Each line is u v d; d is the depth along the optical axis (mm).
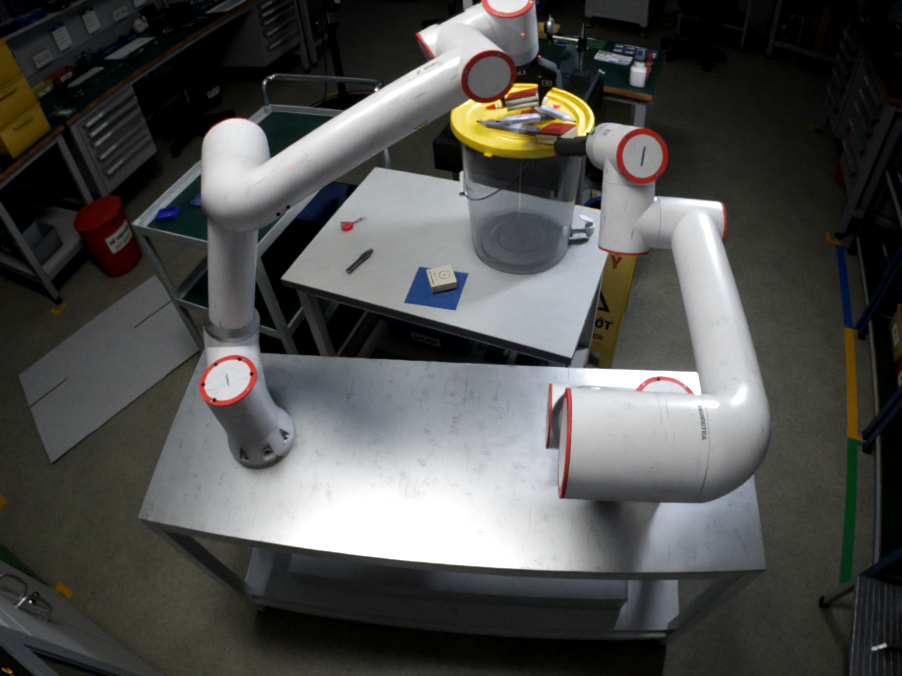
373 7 5071
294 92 3895
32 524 1855
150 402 2212
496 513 1072
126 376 2298
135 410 2190
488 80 736
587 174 2710
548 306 1386
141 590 1703
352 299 1449
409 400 1247
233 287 1014
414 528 1062
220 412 1026
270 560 1625
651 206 808
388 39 4428
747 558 963
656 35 4319
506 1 770
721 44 4237
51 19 2610
